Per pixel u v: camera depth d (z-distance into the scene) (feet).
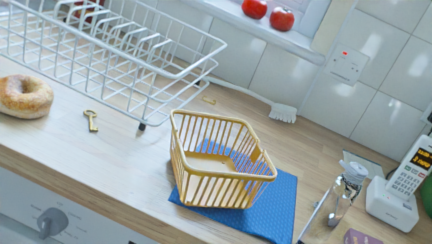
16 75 2.082
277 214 2.138
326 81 3.317
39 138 1.914
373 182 2.688
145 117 2.303
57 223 1.912
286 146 2.881
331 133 3.434
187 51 3.472
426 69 3.107
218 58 3.437
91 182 1.801
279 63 3.340
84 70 2.659
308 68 3.305
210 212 1.939
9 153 1.800
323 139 3.255
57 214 1.931
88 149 1.987
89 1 3.092
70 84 2.274
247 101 3.303
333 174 2.798
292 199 2.318
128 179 1.915
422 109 3.241
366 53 3.155
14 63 2.393
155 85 2.884
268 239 1.918
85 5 2.915
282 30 3.348
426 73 3.119
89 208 1.834
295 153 2.842
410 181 2.524
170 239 1.805
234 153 2.501
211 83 3.327
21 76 2.091
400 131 3.356
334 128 3.471
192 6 3.226
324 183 2.638
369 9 3.018
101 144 2.061
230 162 2.319
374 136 3.423
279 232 2.015
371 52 3.144
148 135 2.302
